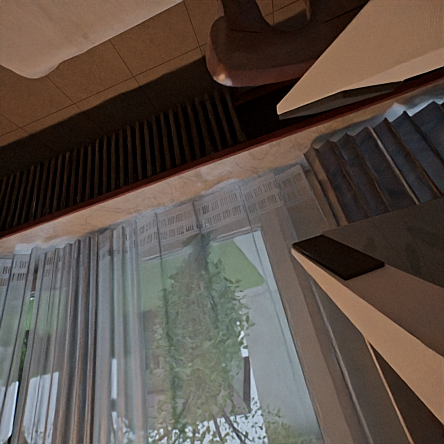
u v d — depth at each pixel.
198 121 1.112
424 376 0.052
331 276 0.078
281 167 0.921
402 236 0.576
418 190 0.669
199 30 0.951
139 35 0.925
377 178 0.712
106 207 0.922
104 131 1.284
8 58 0.313
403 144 0.700
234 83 0.333
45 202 1.104
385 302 0.062
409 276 0.071
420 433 0.448
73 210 0.905
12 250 1.077
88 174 1.065
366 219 0.614
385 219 0.601
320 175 0.760
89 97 1.102
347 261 0.081
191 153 0.956
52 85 1.025
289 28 1.012
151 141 1.085
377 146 0.726
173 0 0.295
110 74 1.031
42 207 1.081
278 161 0.882
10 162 1.343
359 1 0.353
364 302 0.065
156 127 1.058
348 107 0.732
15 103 1.063
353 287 0.071
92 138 1.308
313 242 0.099
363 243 0.595
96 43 0.322
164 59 1.020
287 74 0.354
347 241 0.607
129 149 1.049
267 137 0.776
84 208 0.897
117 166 1.059
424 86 0.696
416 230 0.572
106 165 1.058
